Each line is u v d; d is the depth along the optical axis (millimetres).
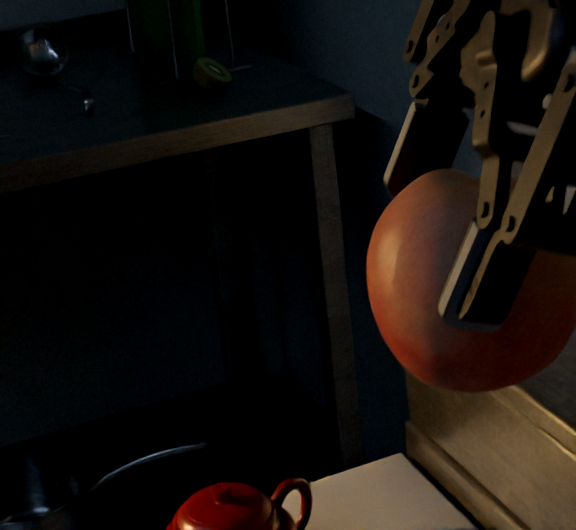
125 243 2439
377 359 2159
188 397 2439
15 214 2341
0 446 2403
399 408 2107
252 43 2467
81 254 2406
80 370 2444
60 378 2430
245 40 2472
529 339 432
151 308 2483
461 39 440
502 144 394
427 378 446
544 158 365
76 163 1665
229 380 2461
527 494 752
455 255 426
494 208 390
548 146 365
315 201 1855
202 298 2525
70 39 2277
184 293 2507
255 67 2024
